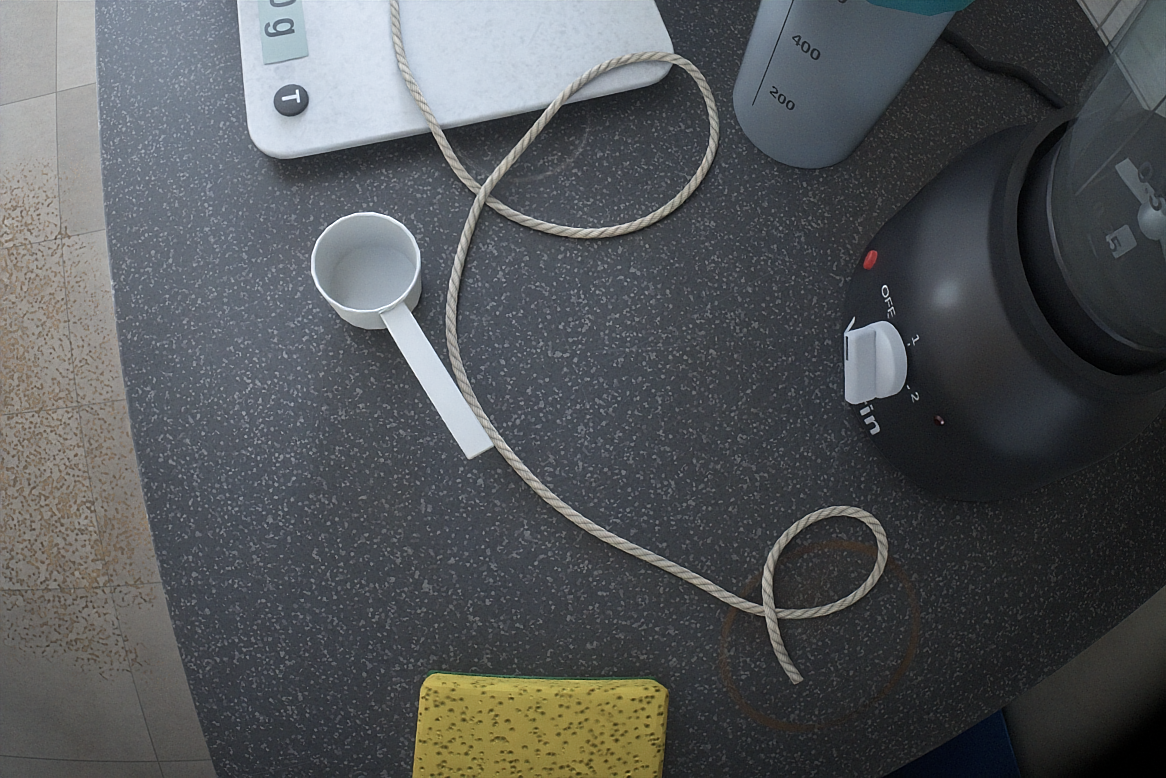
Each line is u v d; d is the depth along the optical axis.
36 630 0.942
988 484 0.284
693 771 0.254
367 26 0.470
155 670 0.928
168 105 0.463
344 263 0.407
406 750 0.267
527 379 0.374
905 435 0.307
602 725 0.245
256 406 0.366
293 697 0.281
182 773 0.822
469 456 0.324
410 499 0.341
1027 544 0.300
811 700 0.270
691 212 0.421
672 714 0.273
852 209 0.417
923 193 0.340
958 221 0.298
